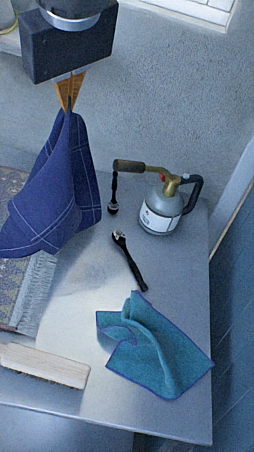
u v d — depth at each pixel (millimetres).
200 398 752
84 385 682
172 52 921
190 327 849
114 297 854
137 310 817
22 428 1188
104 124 1057
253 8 847
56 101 1027
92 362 748
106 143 1095
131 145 1092
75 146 764
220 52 911
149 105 1011
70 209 765
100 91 998
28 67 547
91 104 1023
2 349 688
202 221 1079
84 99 1016
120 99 1007
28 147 1126
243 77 944
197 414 731
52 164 705
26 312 783
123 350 776
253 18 859
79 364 702
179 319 856
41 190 727
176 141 1071
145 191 1104
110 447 1210
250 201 1104
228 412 801
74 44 537
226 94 974
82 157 799
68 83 612
